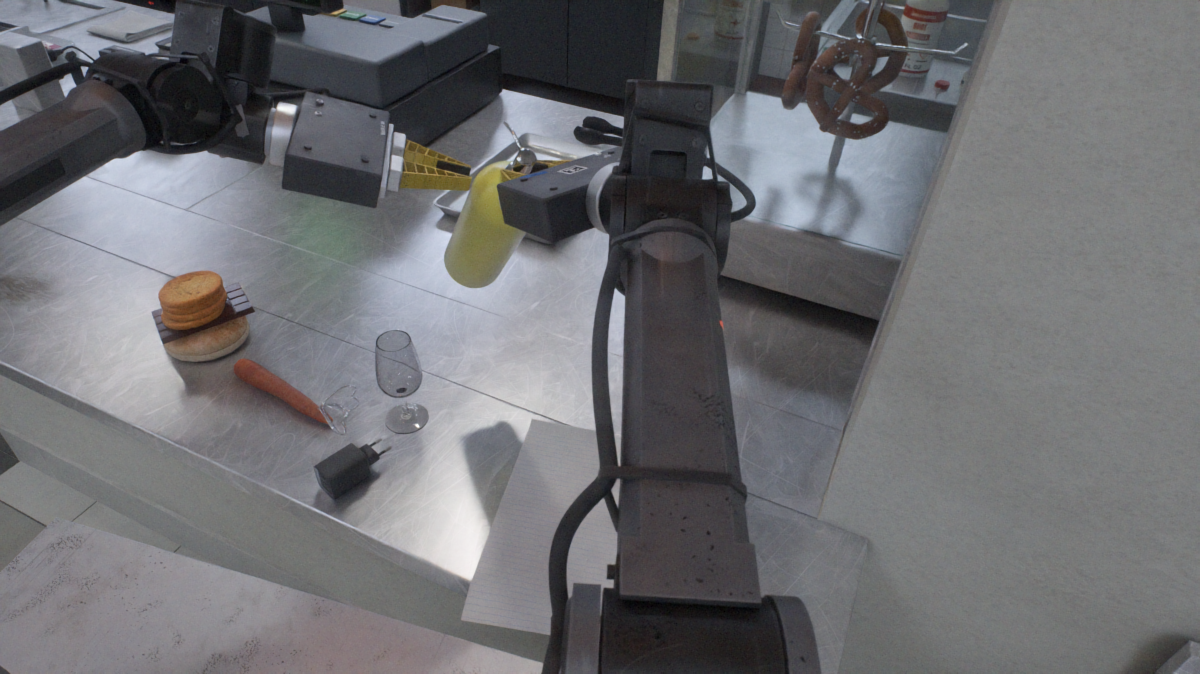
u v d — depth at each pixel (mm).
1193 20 469
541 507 864
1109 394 633
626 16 3585
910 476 776
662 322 366
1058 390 651
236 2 4578
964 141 568
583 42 3756
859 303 1120
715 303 385
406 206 1363
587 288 1193
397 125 1444
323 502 860
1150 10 476
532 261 1245
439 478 893
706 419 318
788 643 245
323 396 989
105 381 995
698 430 314
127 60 555
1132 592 740
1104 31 492
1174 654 734
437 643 699
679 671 240
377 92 1389
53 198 1340
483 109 1697
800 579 807
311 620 711
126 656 678
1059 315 613
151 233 1266
